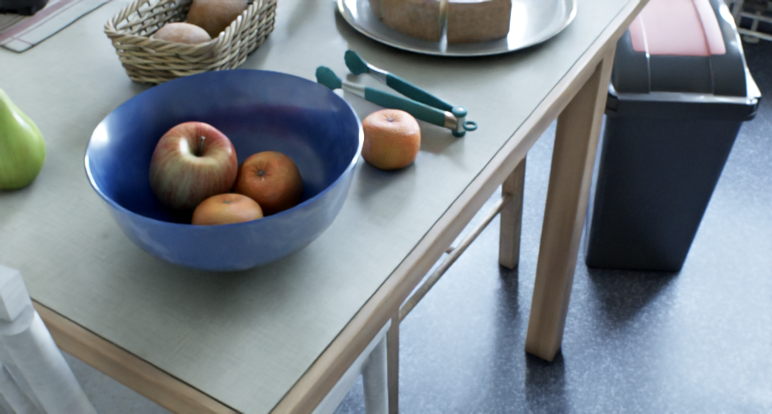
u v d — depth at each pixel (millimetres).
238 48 974
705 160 1590
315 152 801
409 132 824
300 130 810
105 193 703
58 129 907
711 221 1929
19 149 800
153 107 783
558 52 1024
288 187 749
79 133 901
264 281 725
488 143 879
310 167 799
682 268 1800
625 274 1799
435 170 844
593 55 1021
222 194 737
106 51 1037
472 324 1693
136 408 978
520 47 1002
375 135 820
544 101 940
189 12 1030
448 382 1581
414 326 1691
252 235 643
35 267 742
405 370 1605
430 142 881
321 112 787
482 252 1856
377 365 1127
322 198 659
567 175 1351
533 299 1543
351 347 681
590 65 1023
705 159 1589
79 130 905
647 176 1628
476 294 1757
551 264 1473
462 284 1781
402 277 729
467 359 1624
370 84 971
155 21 1019
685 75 1519
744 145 2156
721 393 1556
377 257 747
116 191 737
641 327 1682
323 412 1032
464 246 1559
